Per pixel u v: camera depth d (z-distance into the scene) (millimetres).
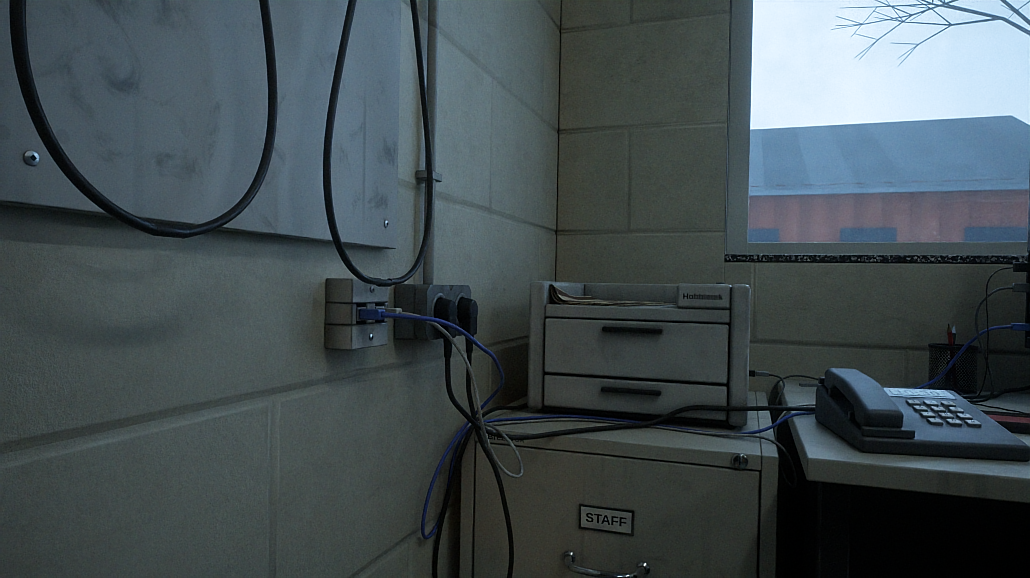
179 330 558
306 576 730
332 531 775
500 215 1287
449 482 1028
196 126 547
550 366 1160
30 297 441
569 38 1645
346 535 802
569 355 1149
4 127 406
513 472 1032
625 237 1600
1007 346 1347
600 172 1620
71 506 472
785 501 1483
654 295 1399
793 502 1400
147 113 503
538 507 1019
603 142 1617
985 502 1296
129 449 515
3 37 405
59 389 461
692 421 1093
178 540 562
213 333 594
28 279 440
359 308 752
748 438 1015
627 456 975
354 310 742
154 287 534
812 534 1397
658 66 1574
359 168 778
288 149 657
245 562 639
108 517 499
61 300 461
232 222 588
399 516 926
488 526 1046
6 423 429
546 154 1561
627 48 1598
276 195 642
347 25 671
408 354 940
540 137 1513
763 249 1564
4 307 426
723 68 1526
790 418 1070
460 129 1093
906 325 1406
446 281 1054
